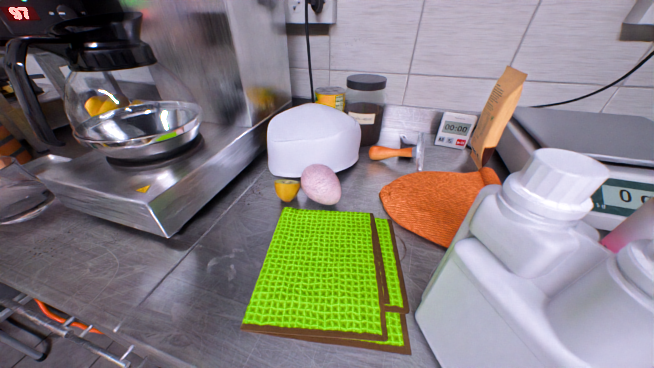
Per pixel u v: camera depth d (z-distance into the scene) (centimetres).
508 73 38.5
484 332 14.7
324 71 60.5
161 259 29.5
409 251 30.2
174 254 30.1
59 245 31.4
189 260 29.3
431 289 19.5
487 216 13.5
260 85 44.1
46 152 52.4
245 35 37.4
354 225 32.5
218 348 21.6
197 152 36.6
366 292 24.7
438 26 48.0
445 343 18.8
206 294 25.7
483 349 15.0
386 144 54.5
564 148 33.7
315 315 23.4
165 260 29.3
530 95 50.2
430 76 53.9
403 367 20.3
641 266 8.2
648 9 36.2
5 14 32.3
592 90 46.6
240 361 20.8
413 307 24.4
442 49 50.1
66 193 32.1
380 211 36.2
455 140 51.5
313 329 22.4
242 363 20.7
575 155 11.2
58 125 59.7
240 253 30.1
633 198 30.9
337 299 24.3
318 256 28.5
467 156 49.7
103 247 31.0
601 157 32.3
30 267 28.7
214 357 21.0
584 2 40.1
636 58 42.1
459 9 45.5
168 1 34.7
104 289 26.3
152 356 61.9
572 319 10.4
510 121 47.3
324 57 58.5
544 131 38.5
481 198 15.1
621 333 8.8
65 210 37.0
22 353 95.9
